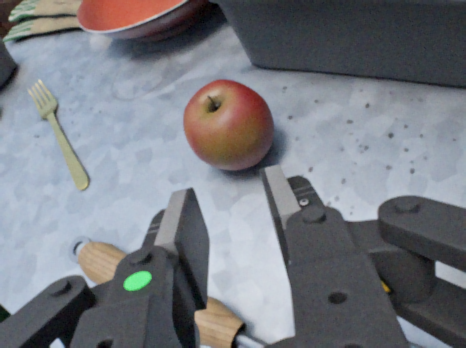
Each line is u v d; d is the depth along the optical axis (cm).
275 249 22.0
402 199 6.6
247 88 22.4
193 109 22.5
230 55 33.1
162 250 7.6
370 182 22.2
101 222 27.5
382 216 6.5
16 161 35.9
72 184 30.9
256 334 19.6
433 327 6.1
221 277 22.1
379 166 22.6
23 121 39.7
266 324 19.7
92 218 28.0
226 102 21.6
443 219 5.8
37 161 34.6
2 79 46.1
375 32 22.0
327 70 27.4
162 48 37.4
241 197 24.7
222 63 32.8
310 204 8.9
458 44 20.0
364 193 22.0
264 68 30.7
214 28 36.3
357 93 26.2
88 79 39.3
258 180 25.0
